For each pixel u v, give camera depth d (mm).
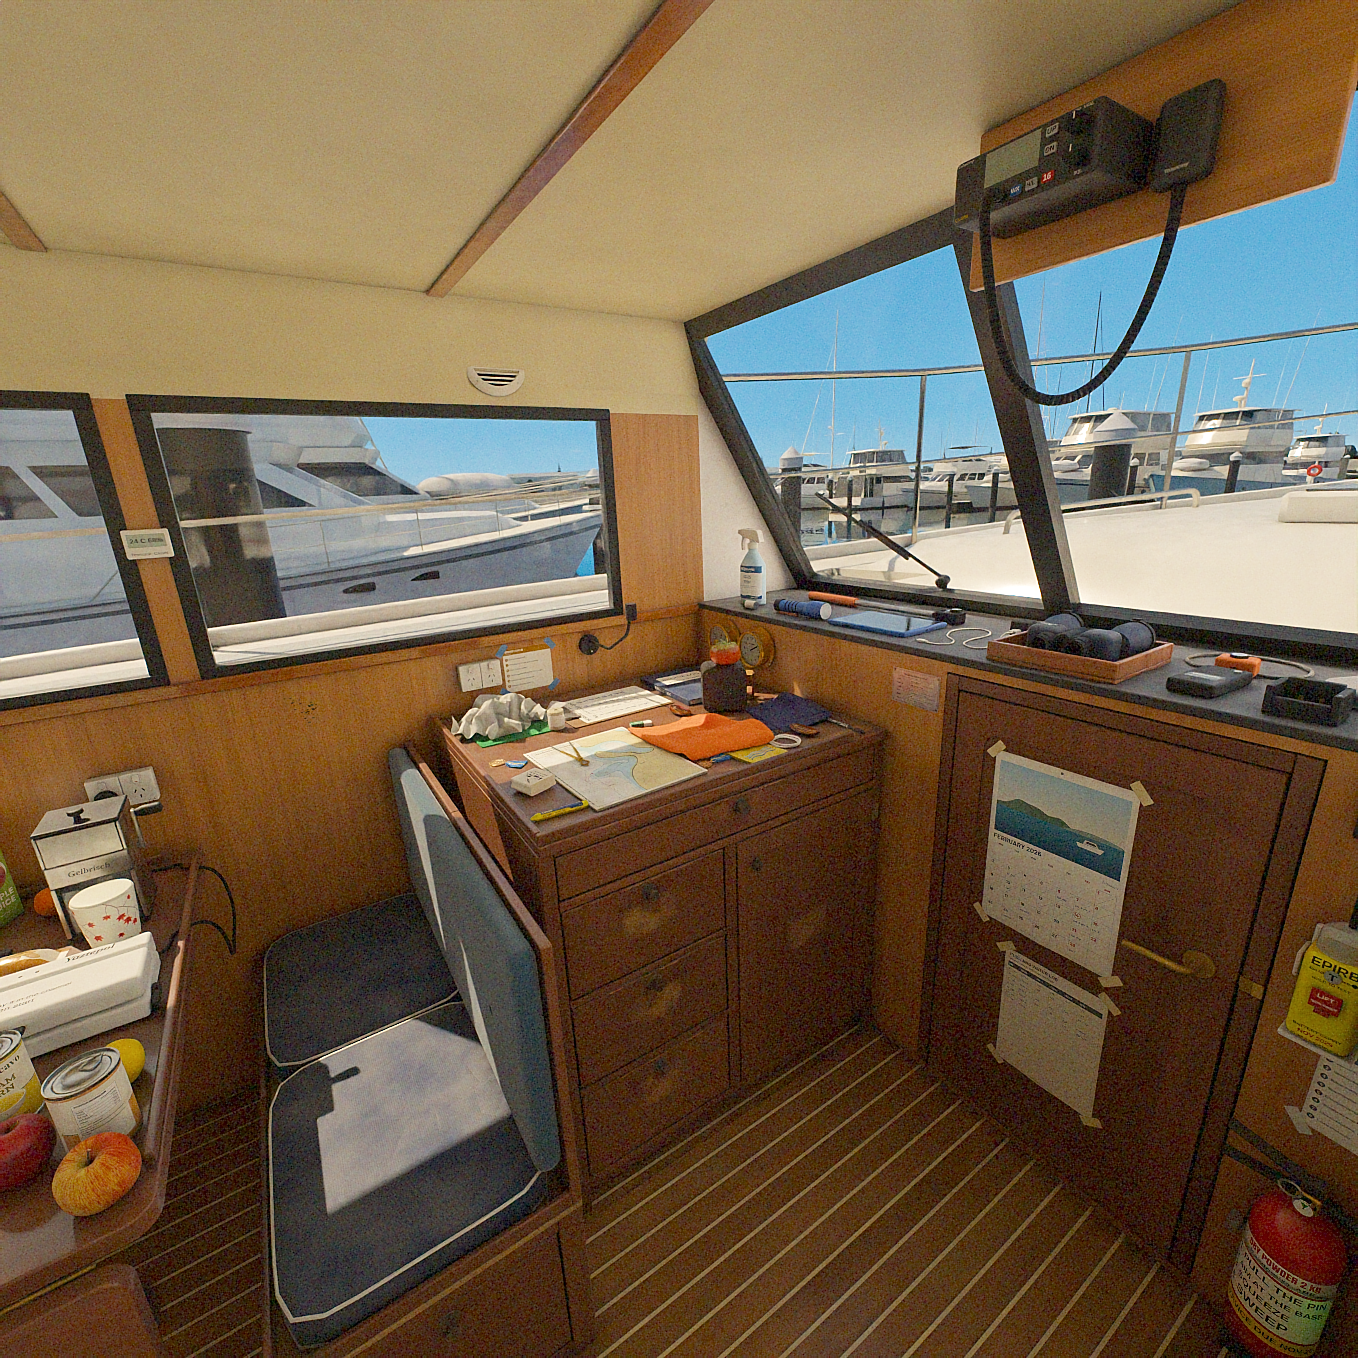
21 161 876
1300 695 997
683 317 1813
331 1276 935
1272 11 654
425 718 1790
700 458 2090
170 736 1483
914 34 704
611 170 971
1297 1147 1042
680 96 796
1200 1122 1154
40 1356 686
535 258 1315
